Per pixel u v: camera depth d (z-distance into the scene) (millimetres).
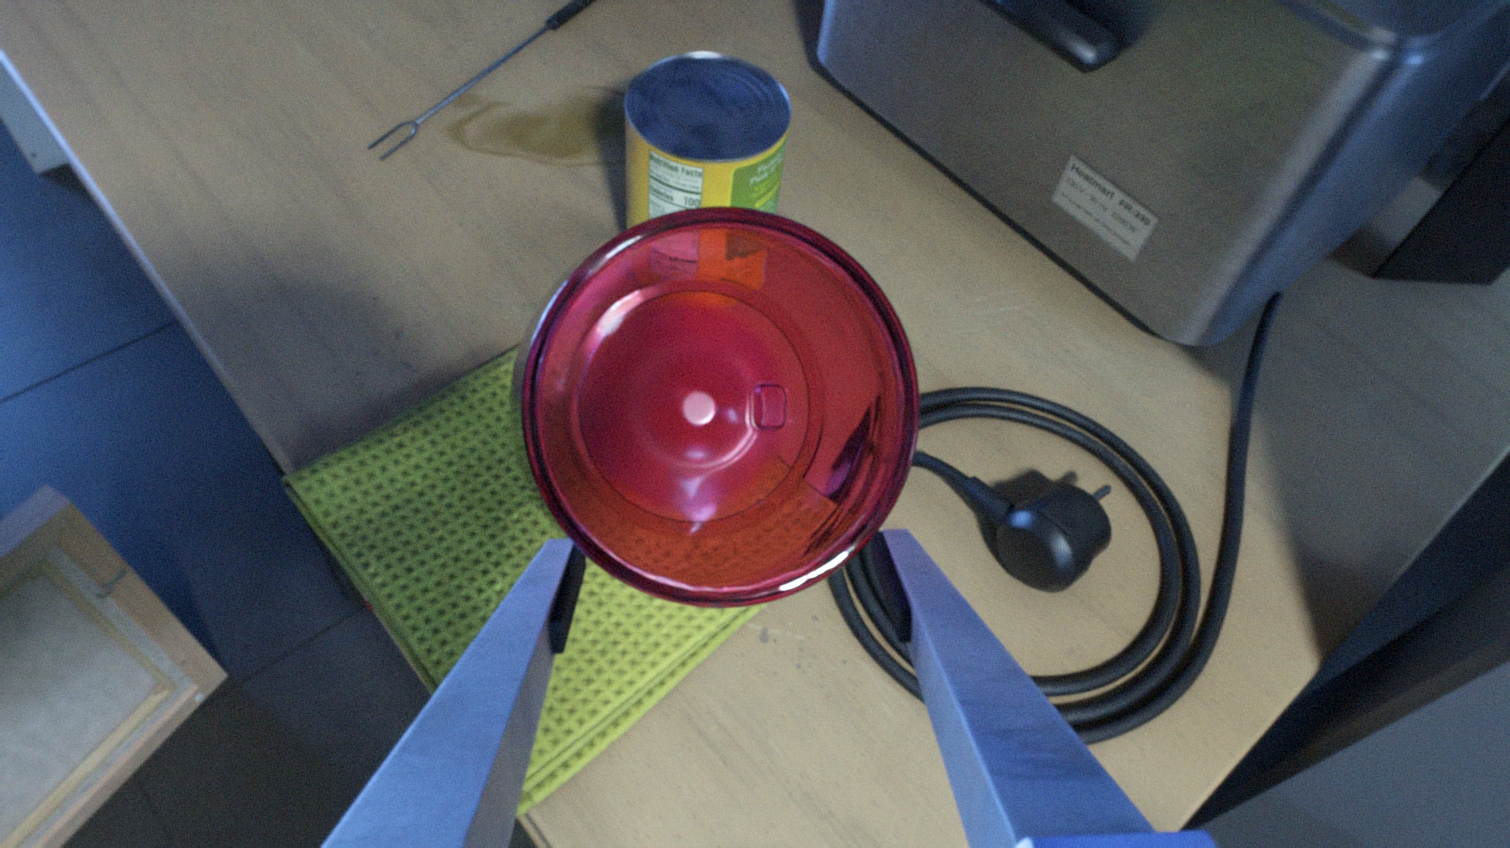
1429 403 541
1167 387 529
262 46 608
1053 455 497
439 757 127
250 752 1244
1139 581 463
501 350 500
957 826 394
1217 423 519
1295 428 522
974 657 149
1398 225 620
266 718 1268
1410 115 439
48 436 1457
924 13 537
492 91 606
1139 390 526
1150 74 454
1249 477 502
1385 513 498
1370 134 413
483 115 594
